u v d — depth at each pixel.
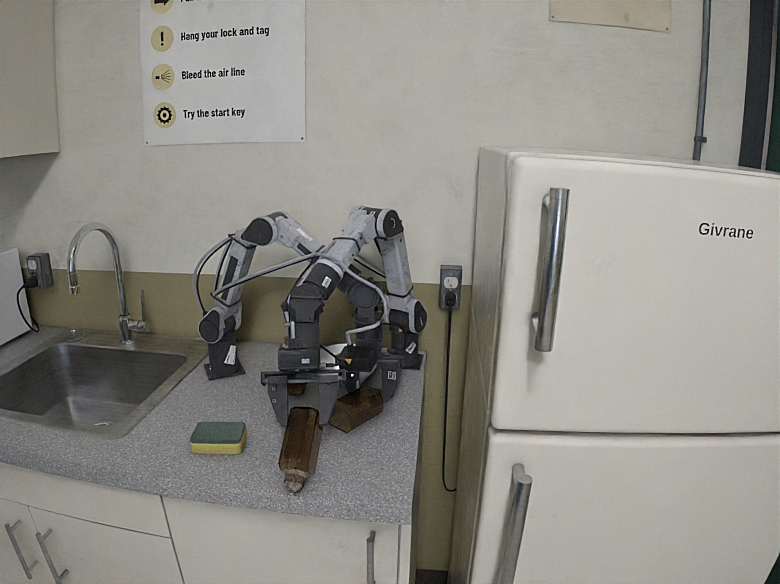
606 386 0.644
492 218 0.797
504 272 0.624
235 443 0.892
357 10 1.121
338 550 0.878
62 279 1.416
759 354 0.609
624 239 0.584
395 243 1.121
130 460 0.860
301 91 1.189
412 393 1.142
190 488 0.818
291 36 1.150
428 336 1.355
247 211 1.297
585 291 0.608
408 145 1.209
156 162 1.279
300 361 0.820
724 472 0.669
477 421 0.889
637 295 0.603
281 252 1.323
